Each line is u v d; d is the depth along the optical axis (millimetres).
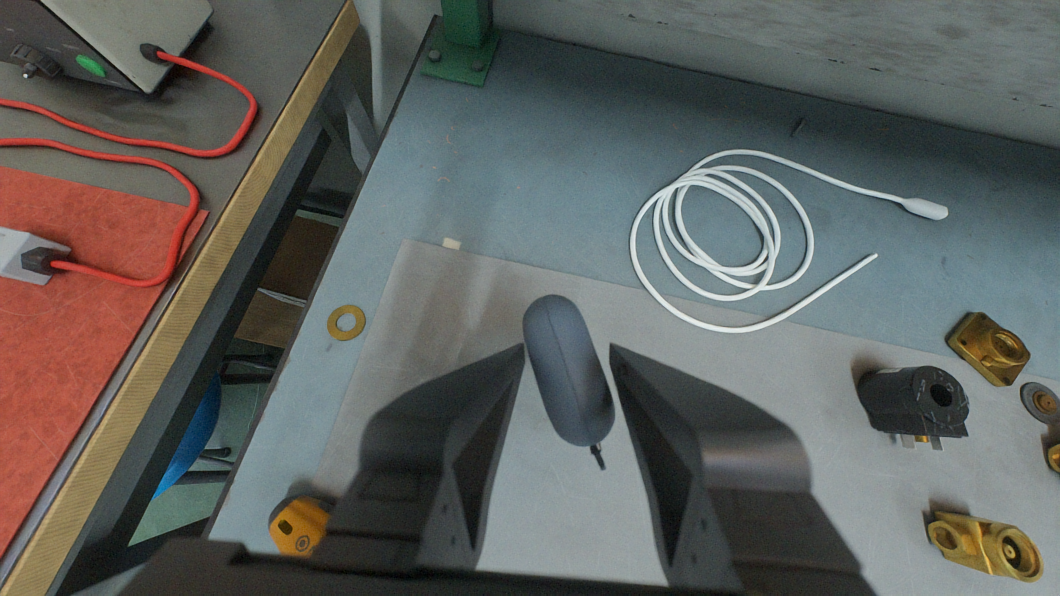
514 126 348
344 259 290
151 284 264
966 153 382
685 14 328
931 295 320
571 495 243
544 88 368
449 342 272
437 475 69
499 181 326
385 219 304
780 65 402
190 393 394
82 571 298
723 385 277
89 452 237
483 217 312
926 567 245
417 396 86
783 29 323
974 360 294
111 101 323
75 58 289
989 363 288
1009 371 291
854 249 330
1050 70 312
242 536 224
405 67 507
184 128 319
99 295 264
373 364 262
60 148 299
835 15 306
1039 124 407
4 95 316
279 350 1025
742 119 374
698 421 70
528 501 240
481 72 363
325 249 810
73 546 265
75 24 261
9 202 282
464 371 105
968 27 296
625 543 236
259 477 235
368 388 256
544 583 55
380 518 62
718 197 338
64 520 231
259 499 231
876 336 303
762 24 323
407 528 60
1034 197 368
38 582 224
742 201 333
